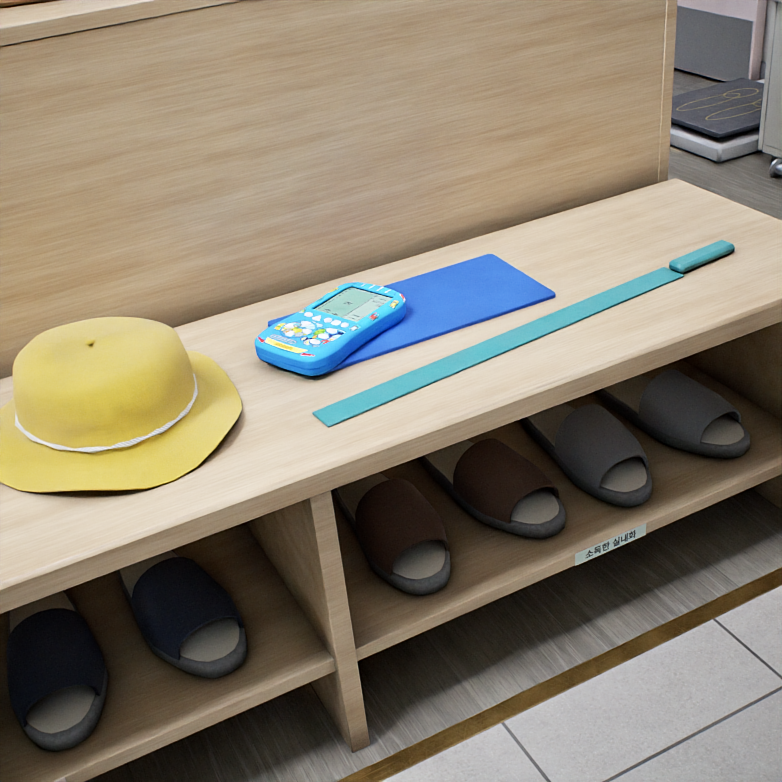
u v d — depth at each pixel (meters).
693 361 1.473
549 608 1.284
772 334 1.310
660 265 1.198
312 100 1.155
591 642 1.229
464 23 1.199
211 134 1.120
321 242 1.240
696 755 1.078
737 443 1.276
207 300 1.205
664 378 1.330
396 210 1.268
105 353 0.946
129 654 1.092
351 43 1.147
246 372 1.075
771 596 1.263
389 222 1.271
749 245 1.221
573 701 1.153
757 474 1.253
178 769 1.128
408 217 1.281
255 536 1.235
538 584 1.322
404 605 1.116
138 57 1.050
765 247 1.213
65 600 1.142
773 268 1.165
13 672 1.018
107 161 1.082
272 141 1.155
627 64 1.329
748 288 1.129
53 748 0.983
